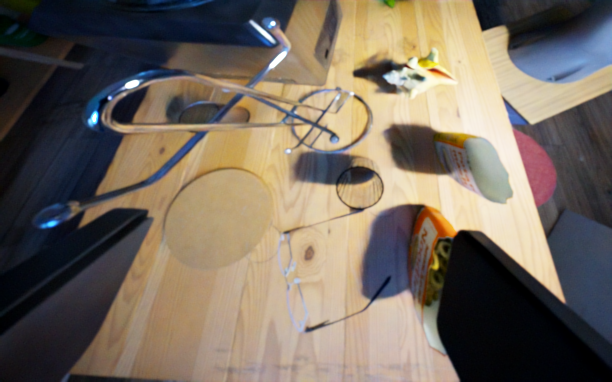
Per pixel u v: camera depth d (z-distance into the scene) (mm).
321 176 358
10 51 1057
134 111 1174
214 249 309
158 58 306
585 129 1035
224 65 310
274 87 437
